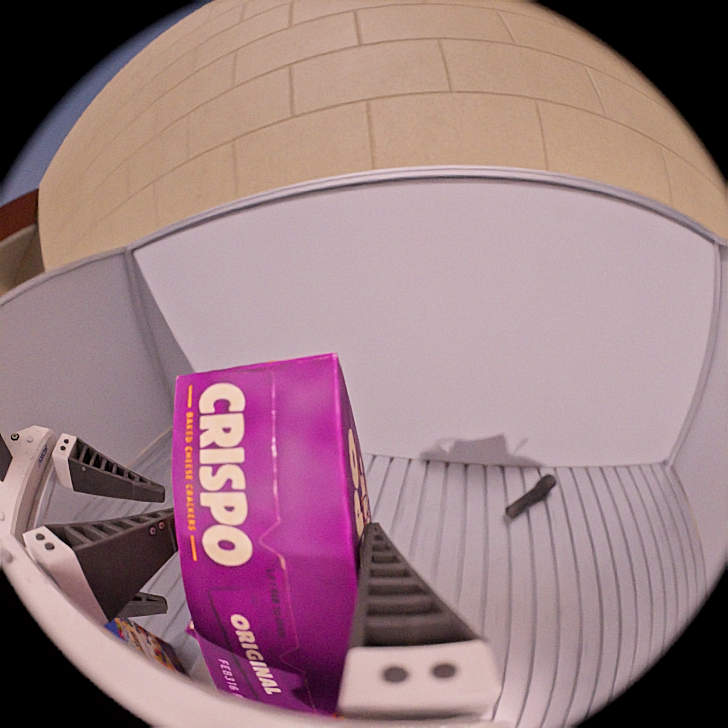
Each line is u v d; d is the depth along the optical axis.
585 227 0.449
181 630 0.365
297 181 0.658
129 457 0.847
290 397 0.091
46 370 0.523
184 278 0.769
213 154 0.666
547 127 0.424
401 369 0.713
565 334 0.561
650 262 0.416
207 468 0.084
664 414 0.538
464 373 0.672
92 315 0.686
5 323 0.337
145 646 0.230
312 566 0.074
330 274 0.654
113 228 0.901
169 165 0.711
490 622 0.385
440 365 0.681
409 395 0.739
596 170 0.428
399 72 0.453
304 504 0.081
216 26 0.363
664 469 0.564
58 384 0.571
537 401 0.648
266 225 0.637
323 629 0.067
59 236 1.075
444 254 0.568
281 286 0.700
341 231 0.602
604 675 0.152
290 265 0.669
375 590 0.057
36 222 1.165
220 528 0.078
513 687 0.240
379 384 0.749
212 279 0.744
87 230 0.960
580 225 0.451
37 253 1.303
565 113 0.382
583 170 0.444
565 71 0.297
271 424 0.088
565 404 0.629
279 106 0.561
